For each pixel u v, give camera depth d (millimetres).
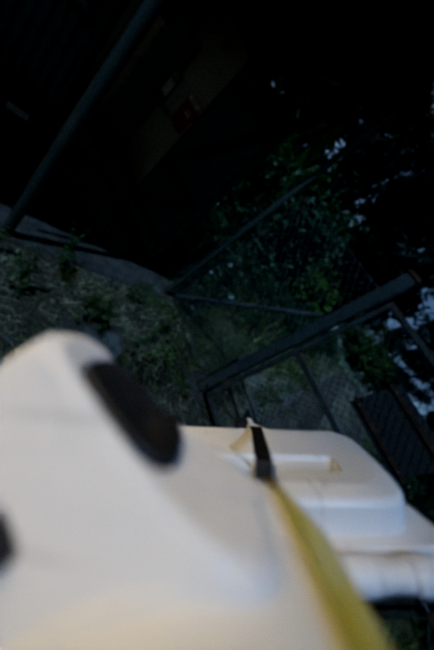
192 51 3148
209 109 2473
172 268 2947
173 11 1043
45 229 1809
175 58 3149
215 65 2945
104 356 66
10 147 1941
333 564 53
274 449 136
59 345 52
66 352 51
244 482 59
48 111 2110
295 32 2228
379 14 1527
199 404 2240
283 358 1940
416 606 1315
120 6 1753
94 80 1082
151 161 3335
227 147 2340
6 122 1839
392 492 104
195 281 2810
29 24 1696
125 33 992
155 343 2173
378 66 1782
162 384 1987
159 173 2779
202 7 3336
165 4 965
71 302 1678
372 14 1562
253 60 2253
